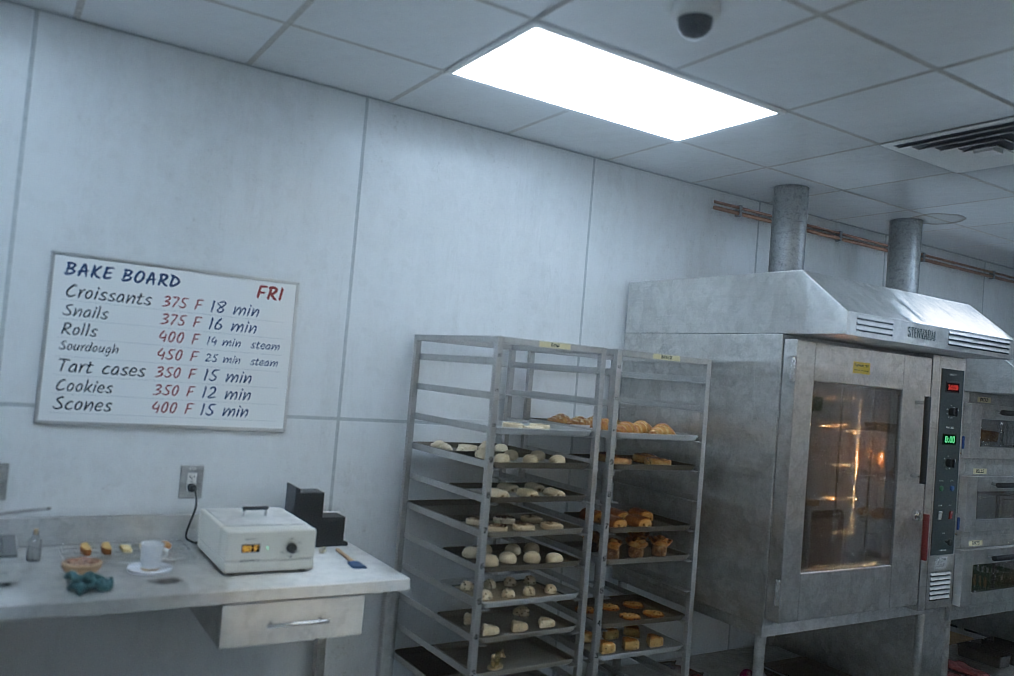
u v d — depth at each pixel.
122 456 2.969
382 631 2.796
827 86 2.922
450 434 3.681
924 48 2.547
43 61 2.825
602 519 3.262
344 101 3.401
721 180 4.352
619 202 4.185
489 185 3.776
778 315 3.371
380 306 3.496
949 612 4.132
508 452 3.282
